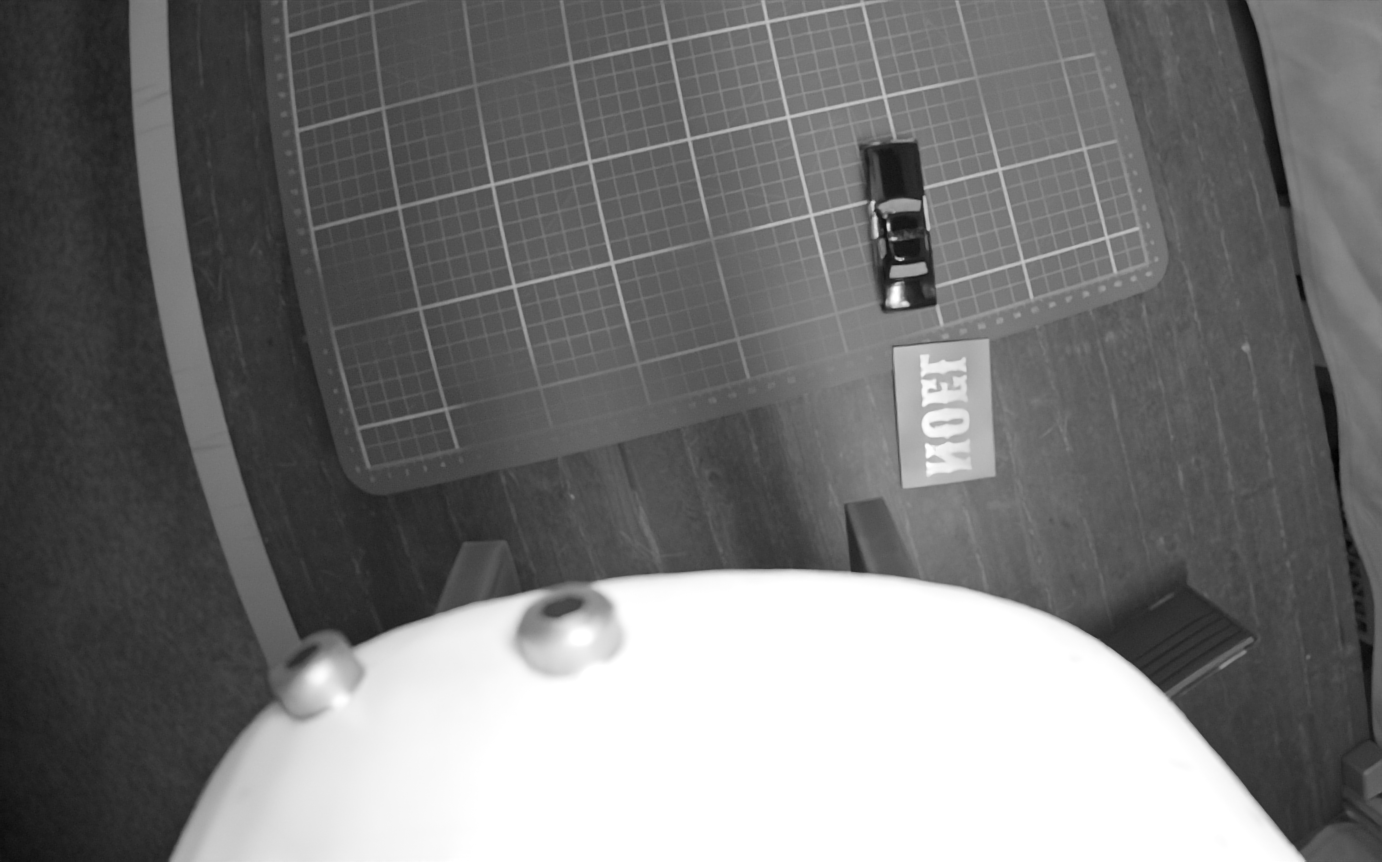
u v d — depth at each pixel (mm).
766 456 370
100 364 738
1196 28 466
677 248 367
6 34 711
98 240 758
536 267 346
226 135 305
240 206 304
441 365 326
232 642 750
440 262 332
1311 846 428
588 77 362
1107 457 420
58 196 737
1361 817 424
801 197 387
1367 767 425
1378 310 410
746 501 364
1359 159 408
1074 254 424
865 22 405
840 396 384
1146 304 436
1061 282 420
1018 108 424
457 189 338
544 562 331
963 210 409
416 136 334
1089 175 432
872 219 380
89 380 727
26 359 685
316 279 311
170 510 750
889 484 385
